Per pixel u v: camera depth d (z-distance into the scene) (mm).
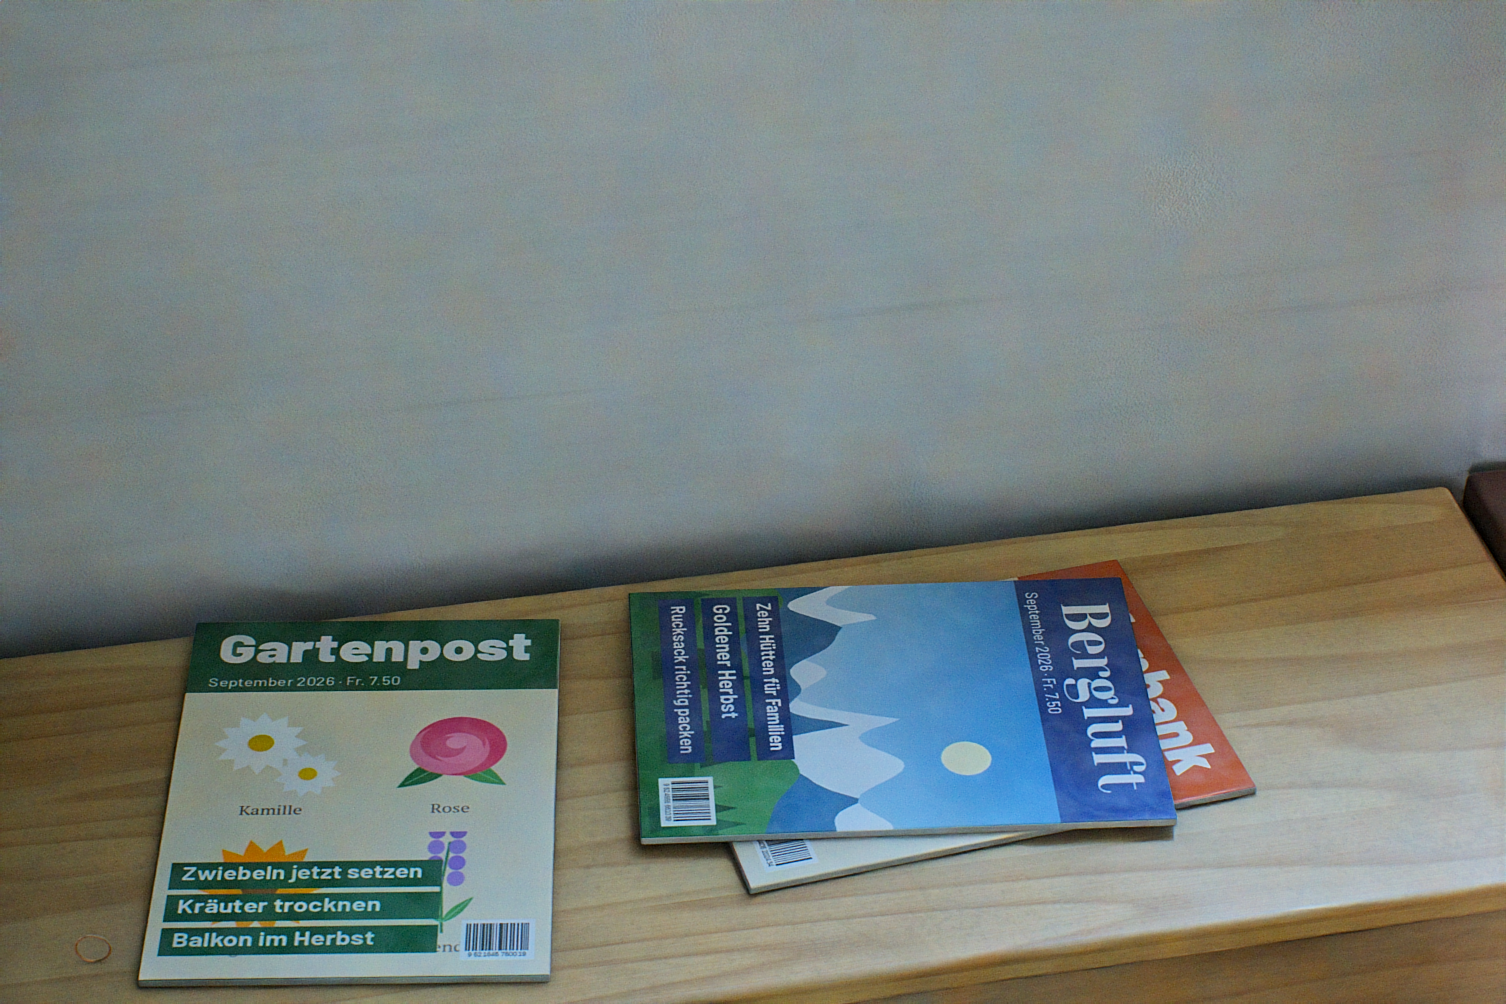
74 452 2038
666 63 1959
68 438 2031
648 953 1880
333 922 1888
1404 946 1976
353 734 2015
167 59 1892
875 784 1974
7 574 2082
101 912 1902
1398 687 2067
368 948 1872
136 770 1997
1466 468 2271
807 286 2073
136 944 1882
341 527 2112
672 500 2151
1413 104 2083
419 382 2058
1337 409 2217
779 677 2050
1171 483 2226
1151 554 2170
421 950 1872
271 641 2083
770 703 2031
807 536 2191
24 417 2016
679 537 2170
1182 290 2133
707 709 2026
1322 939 1958
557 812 1971
